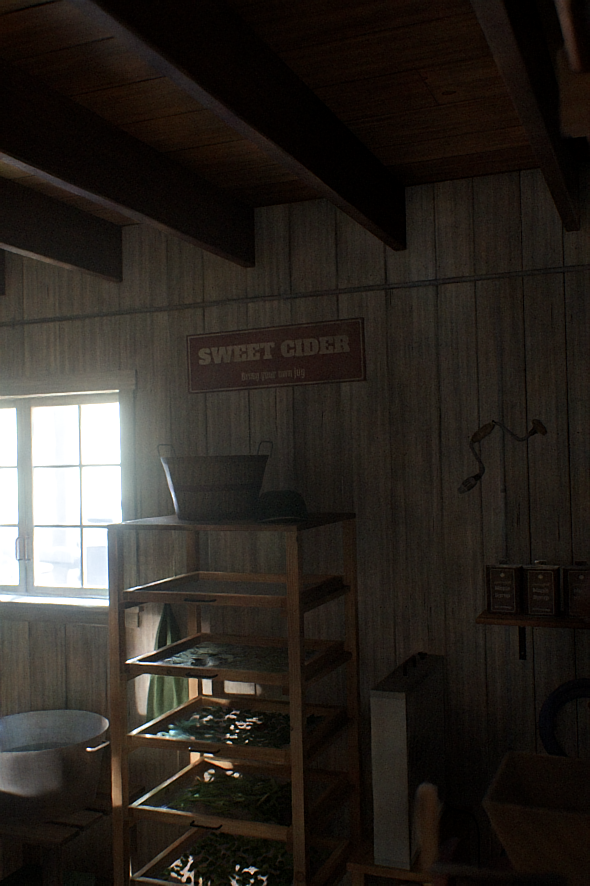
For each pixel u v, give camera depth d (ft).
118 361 12.263
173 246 11.950
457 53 7.208
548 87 7.104
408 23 6.687
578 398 9.983
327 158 8.160
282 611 9.016
